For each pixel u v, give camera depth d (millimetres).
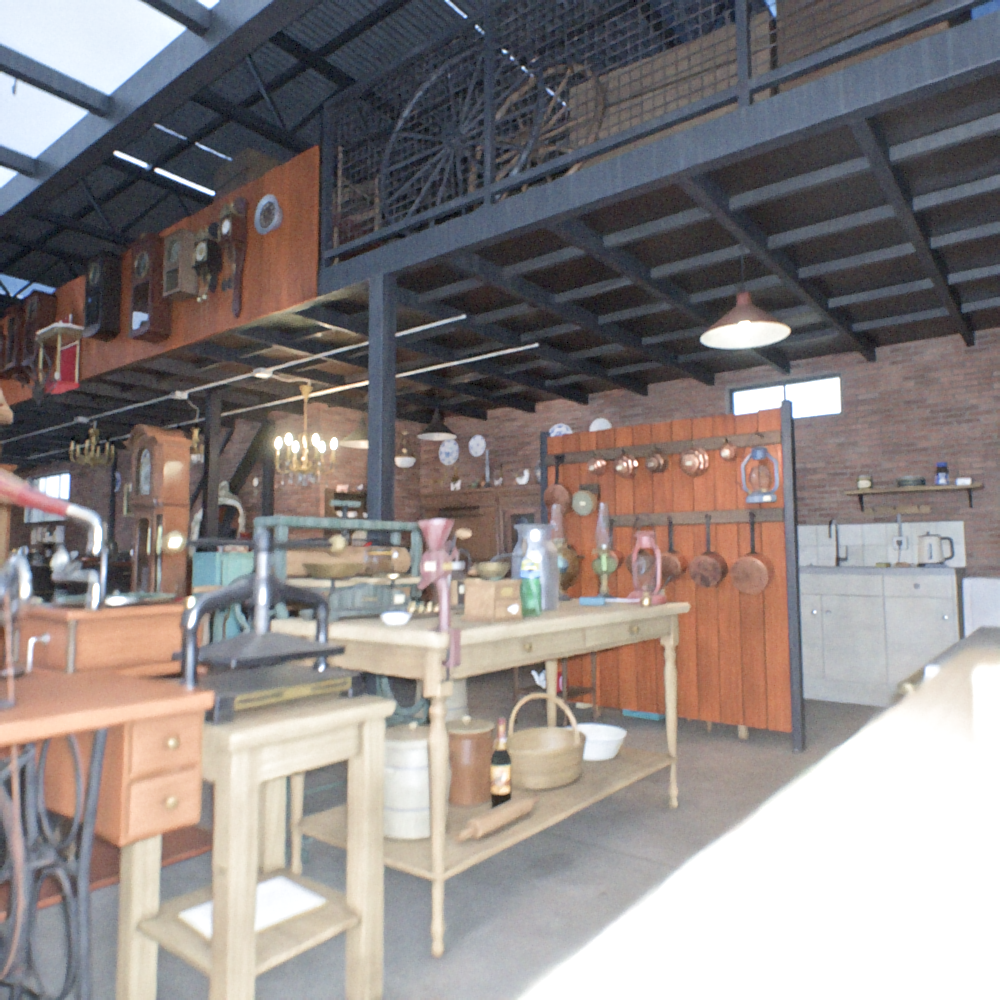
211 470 6483
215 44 3174
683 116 2759
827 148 2784
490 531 7562
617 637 2574
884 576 4810
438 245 3506
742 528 3960
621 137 2919
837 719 4442
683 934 245
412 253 3614
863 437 5459
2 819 1177
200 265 4625
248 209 4504
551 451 4764
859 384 5498
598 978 219
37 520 11877
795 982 217
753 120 2581
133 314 5082
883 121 2612
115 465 9825
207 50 3213
